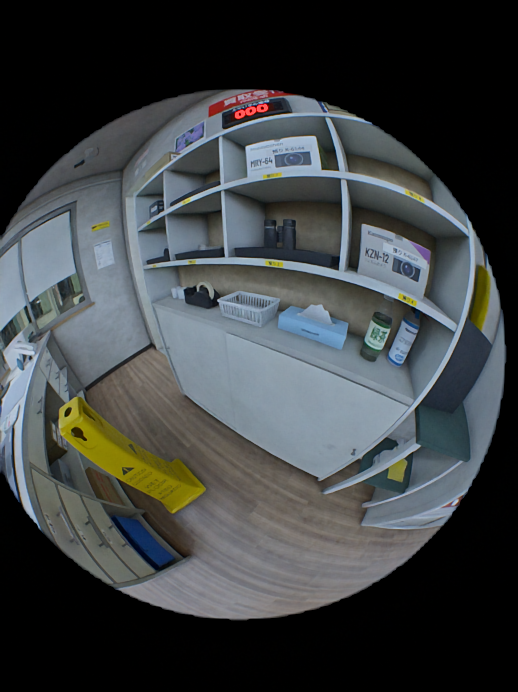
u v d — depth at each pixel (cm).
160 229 73.2
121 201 93.1
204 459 99.3
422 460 33.8
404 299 20.8
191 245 64.3
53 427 46.8
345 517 52.9
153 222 54.6
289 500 72.8
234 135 16.3
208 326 68.5
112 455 34.3
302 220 42.4
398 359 35.6
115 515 37.8
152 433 113.5
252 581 24.1
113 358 169.8
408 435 49.3
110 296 141.9
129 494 69.0
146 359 192.4
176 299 90.4
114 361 172.0
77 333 120.6
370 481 42.6
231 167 27.1
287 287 61.5
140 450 53.5
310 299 58.1
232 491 80.8
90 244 94.7
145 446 103.4
